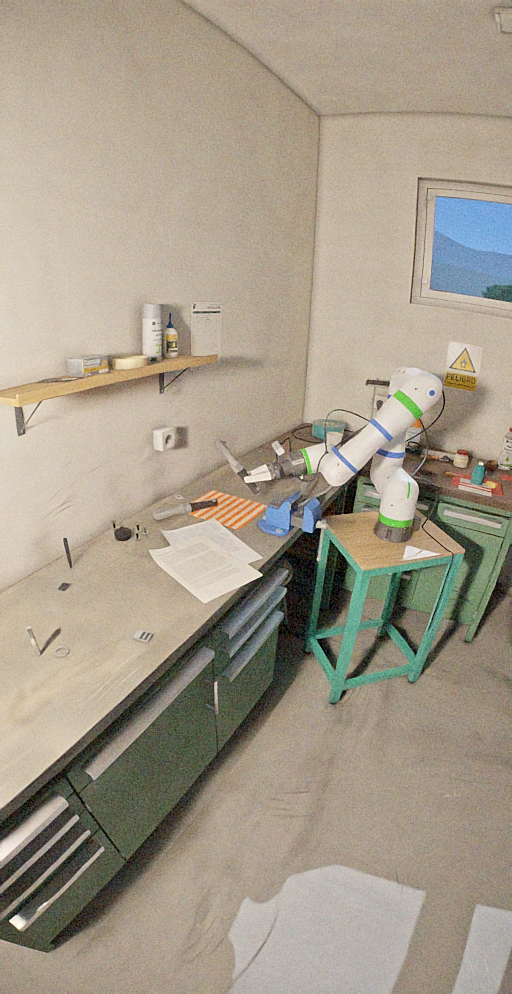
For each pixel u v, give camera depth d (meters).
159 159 1.131
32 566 1.195
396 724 1.692
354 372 2.540
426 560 1.529
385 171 1.935
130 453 1.480
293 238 2.075
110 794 0.845
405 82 1.367
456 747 1.549
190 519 1.534
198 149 1.258
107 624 1.010
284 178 1.817
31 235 0.878
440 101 1.488
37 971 0.618
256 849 1.164
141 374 1.179
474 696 1.810
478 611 2.071
